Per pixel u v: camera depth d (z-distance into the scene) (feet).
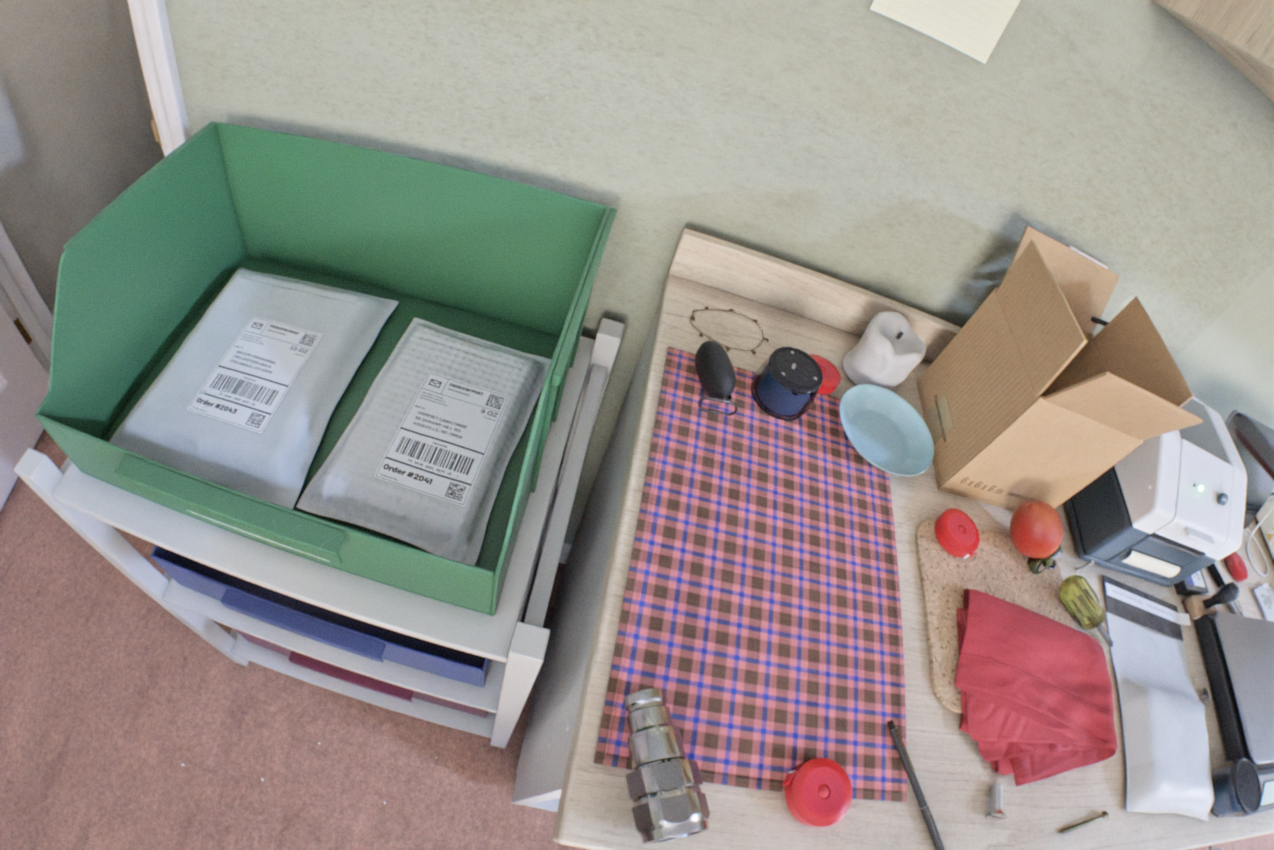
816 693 1.429
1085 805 1.365
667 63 1.739
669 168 2.044
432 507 1.910
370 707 3.675
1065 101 1.527
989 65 1.516
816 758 1.290
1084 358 1.935
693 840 1.169
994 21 1.402
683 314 2.162
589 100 1.880
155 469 1.465
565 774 1.280
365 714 3.638
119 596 3.534
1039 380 1.554
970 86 1.586
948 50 1.517
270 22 1.708
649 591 1.499
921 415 2.171
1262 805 1.368
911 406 2.061
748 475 1.789
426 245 2.308
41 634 3.160
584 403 2.516
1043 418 1.601
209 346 2.006
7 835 2.329
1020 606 1.681
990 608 1.639
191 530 1.731
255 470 1.806
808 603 1.580
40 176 3.577
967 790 1.347
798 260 2.258
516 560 1.989
